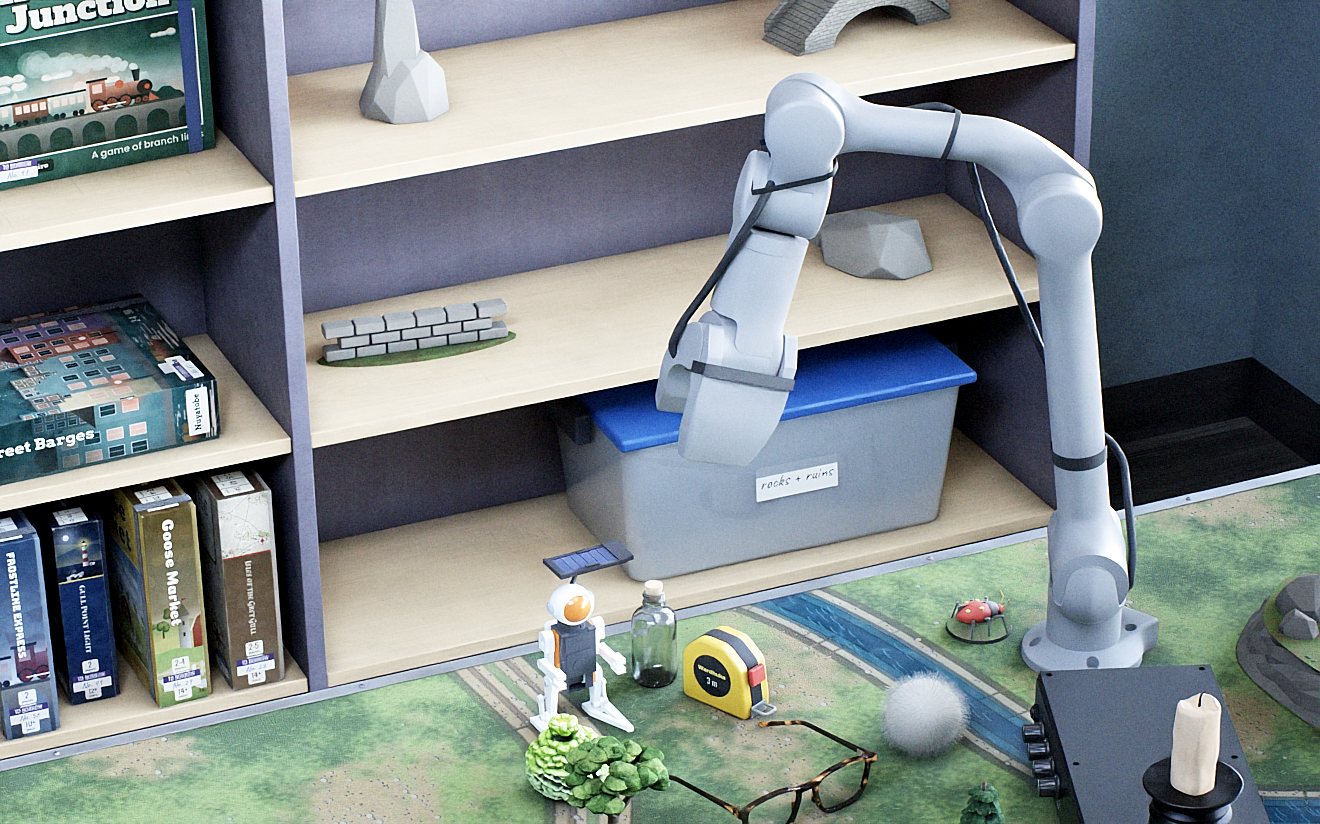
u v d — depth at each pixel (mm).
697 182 4897
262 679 4604
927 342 4869
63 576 4495
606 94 4498
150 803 2987
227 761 3041
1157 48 5075
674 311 4727
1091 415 2989
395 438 4917
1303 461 5279
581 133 4394
